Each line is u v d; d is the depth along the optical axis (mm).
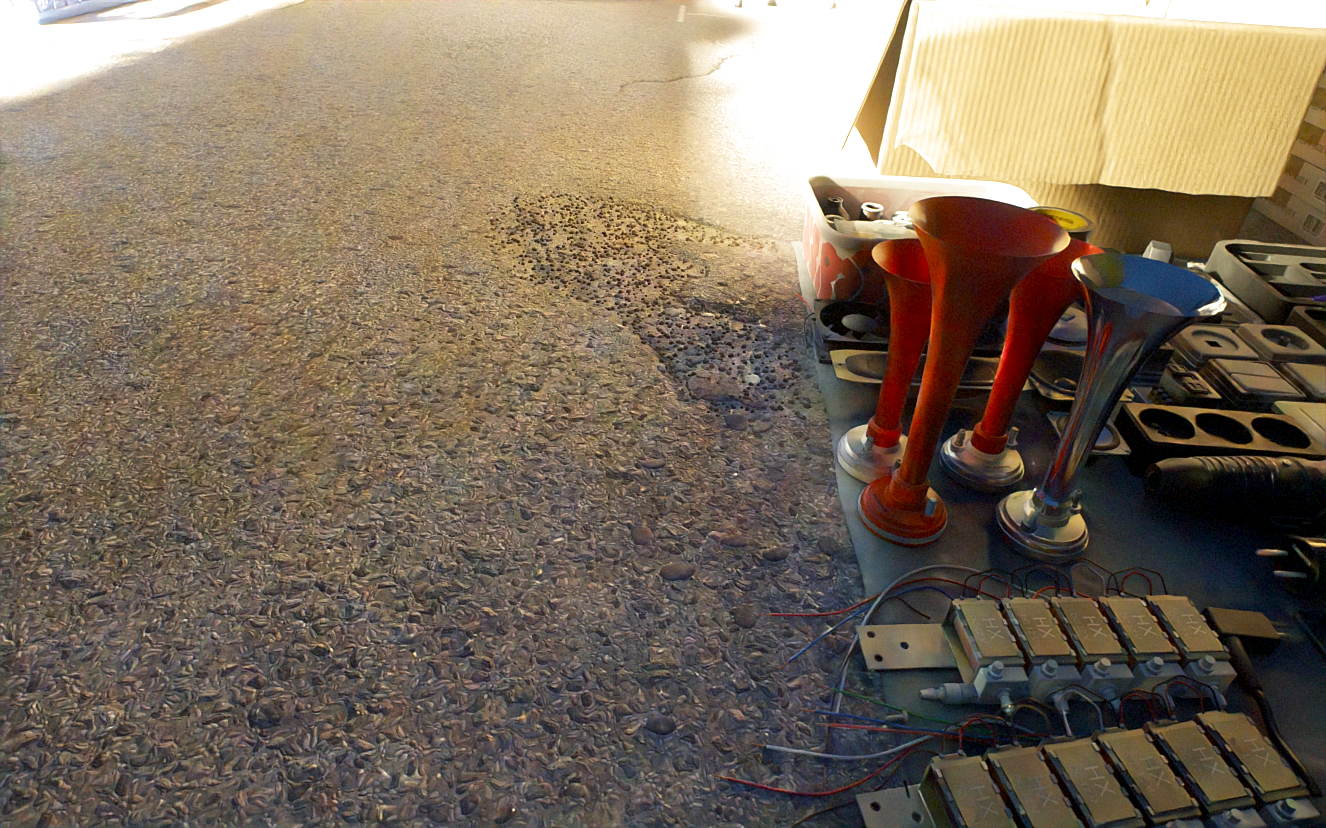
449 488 554
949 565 513
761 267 883
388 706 412
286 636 444
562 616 467
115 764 379
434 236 903
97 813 360
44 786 369
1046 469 606
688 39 1959
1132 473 605
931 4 828
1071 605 455
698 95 1505
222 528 510
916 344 529
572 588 485
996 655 424
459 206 981
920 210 450
